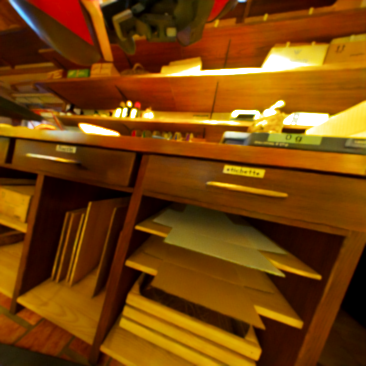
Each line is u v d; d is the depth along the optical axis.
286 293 0.229
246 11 0.643
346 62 0.469
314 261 0.198
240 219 0.479
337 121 0.307
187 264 0.276
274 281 0.263
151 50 0.688
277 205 0.170
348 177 0.153
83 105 1.031
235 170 0.182
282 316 0.194
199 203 0.215
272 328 0.236
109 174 0.235
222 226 0.344
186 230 0.270
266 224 0.348
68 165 0.259
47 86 0.850
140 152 0.228
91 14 0.135
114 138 0.221
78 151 0.253
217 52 0.644
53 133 0.256
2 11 1.003
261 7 0.631
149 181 0.215
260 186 0.175
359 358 0.317
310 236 0.217
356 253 0.166
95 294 0.364
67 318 0.300
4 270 0.397
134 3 0.154
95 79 0.709
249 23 0.521
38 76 1.285
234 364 0.238
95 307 0.334
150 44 0.658
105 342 0.269
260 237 0.295
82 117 0.769
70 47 0.188
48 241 0.360
